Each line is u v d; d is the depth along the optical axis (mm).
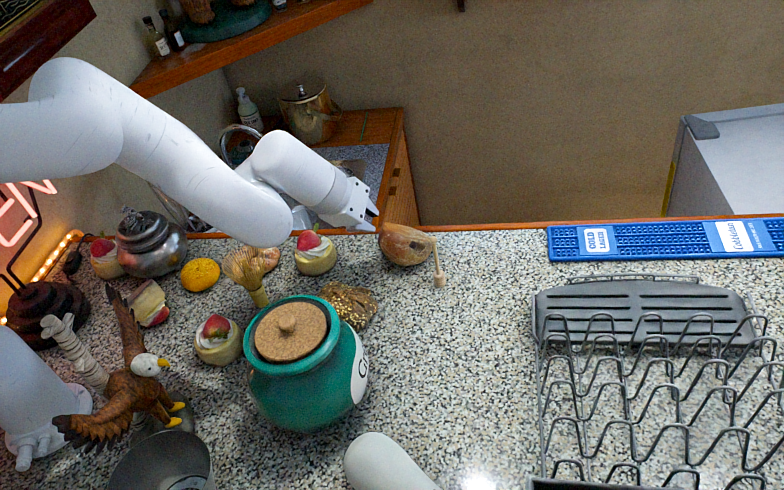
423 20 1810
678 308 893
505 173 2162
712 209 1435
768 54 1759
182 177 740
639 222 1064
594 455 757
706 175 1454
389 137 1901
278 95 1876
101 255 1166
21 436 903
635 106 1918
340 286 1033
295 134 1920
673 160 1678
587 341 877
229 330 980
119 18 1512
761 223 1008
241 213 766
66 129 599
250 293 1045
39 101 590
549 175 2144
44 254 1255
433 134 2085
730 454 760
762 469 742
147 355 804
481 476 788
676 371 851
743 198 1345
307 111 1840
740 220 1021
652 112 1926
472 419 847
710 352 830
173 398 934
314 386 788
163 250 1121
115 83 686
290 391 787
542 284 1002
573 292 941
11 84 1110
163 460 834
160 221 1125
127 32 1541
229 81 2048
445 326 972
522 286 1006
